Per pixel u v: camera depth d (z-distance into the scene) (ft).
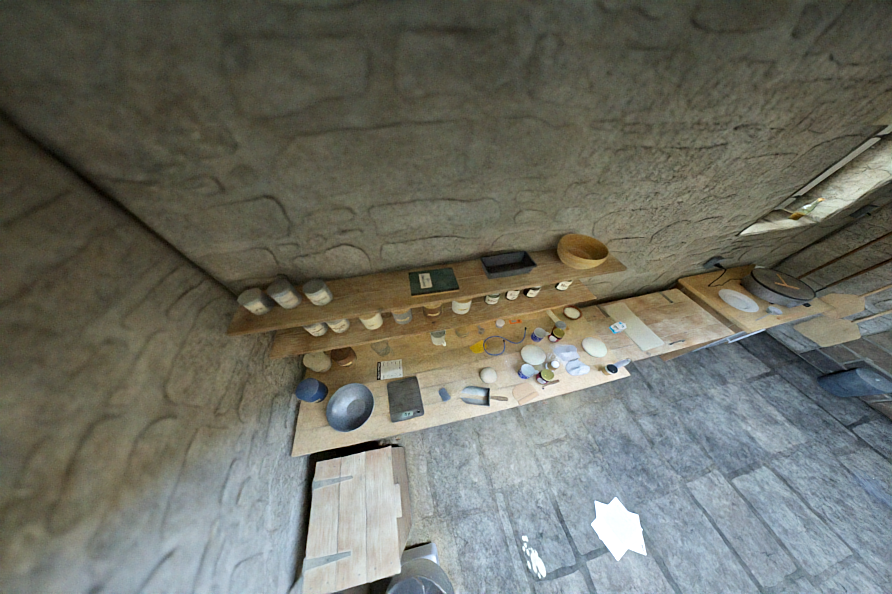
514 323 5.569
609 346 5.260
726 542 4.501
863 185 5.018
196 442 2.365
